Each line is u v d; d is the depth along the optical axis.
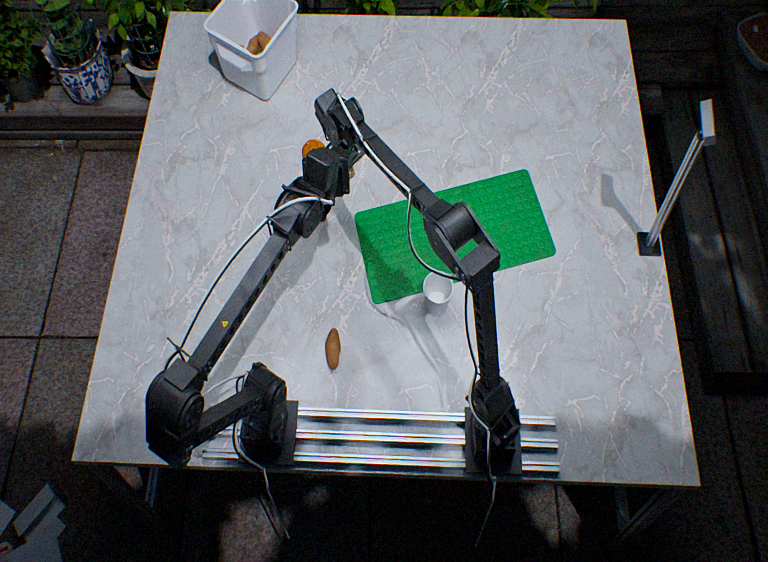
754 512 2.362
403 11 3.019
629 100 2.177
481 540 2.341
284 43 2.138
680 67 2.932
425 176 2.069
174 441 1.244
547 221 1.995
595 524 2.355
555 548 2.325
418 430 1.742
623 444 1.717
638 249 1.950
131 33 2.738
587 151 2.097
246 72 2.133
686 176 1.711
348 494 2.414
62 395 2.587
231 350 1.843
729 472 2.421
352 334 1.856
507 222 1.991
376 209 2.018
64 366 2.636
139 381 1.811
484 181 2.053
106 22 3.088
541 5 2.567
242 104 2.199
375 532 2.358
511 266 1.930
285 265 1.950
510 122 2.149
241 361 1.830
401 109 2.179
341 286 1.918
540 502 2.390
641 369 1.799
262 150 2.121
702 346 2.549
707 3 2.961
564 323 1.858
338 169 1.450
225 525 2.377
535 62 2.251
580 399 1.768
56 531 2.377
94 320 2.716
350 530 2.363
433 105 2.183
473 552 2.325
